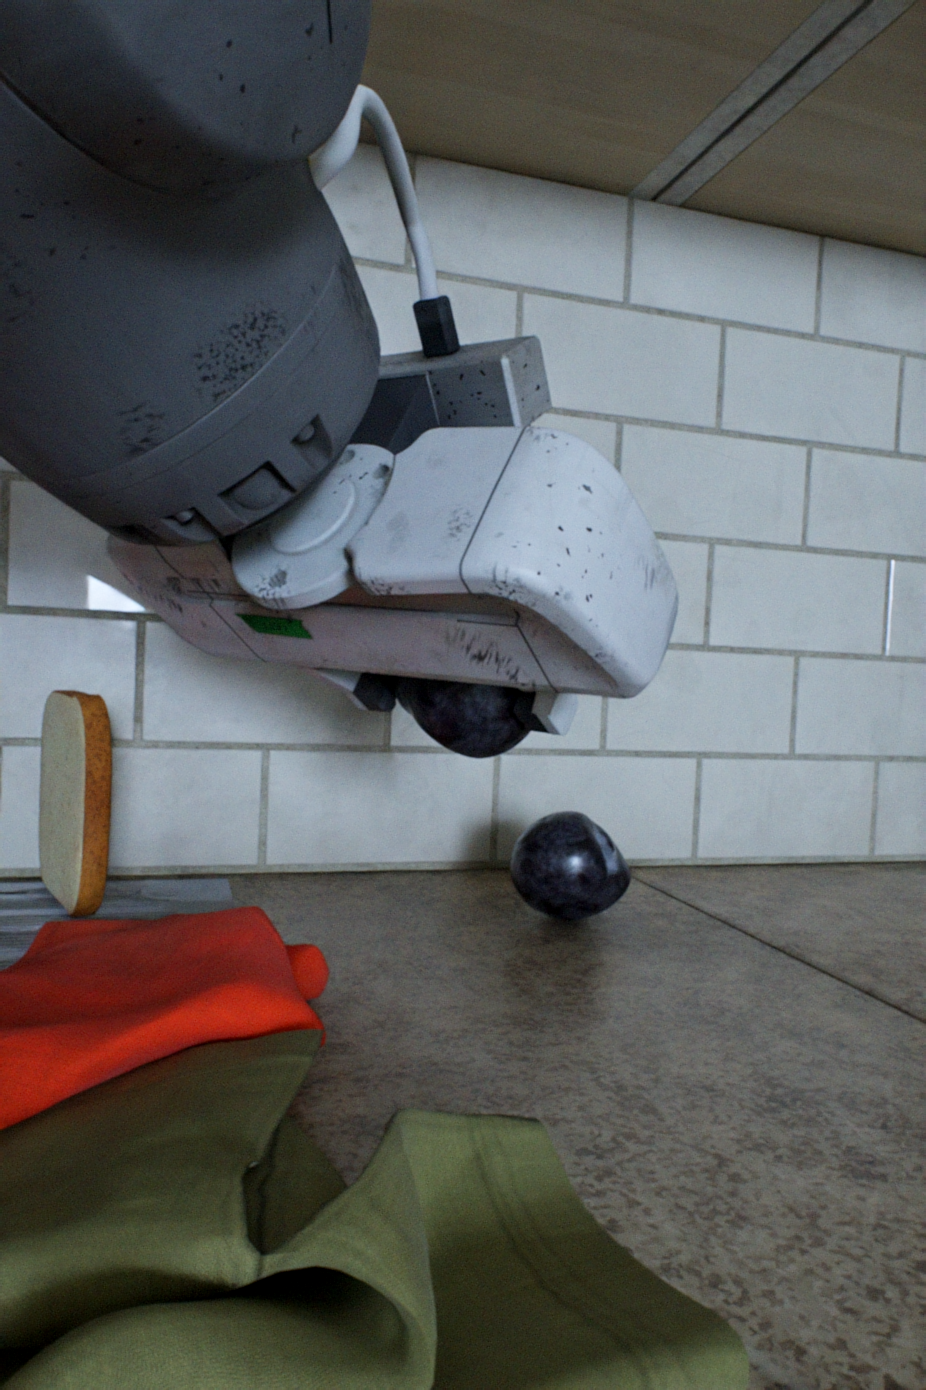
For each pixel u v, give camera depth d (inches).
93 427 8.24
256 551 11.93
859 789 28.49
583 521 9.87
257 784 23.44
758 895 23.76
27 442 8.48
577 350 25.31
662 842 26.69
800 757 27.92
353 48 7.02
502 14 18.61
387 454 11.85
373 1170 7.44
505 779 25.28
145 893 21.10
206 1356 5.90
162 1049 11.07
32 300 7.09
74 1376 5.56
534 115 21.99
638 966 17.64
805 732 27.86
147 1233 6.90
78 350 7.60
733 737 27.19
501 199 24.52
